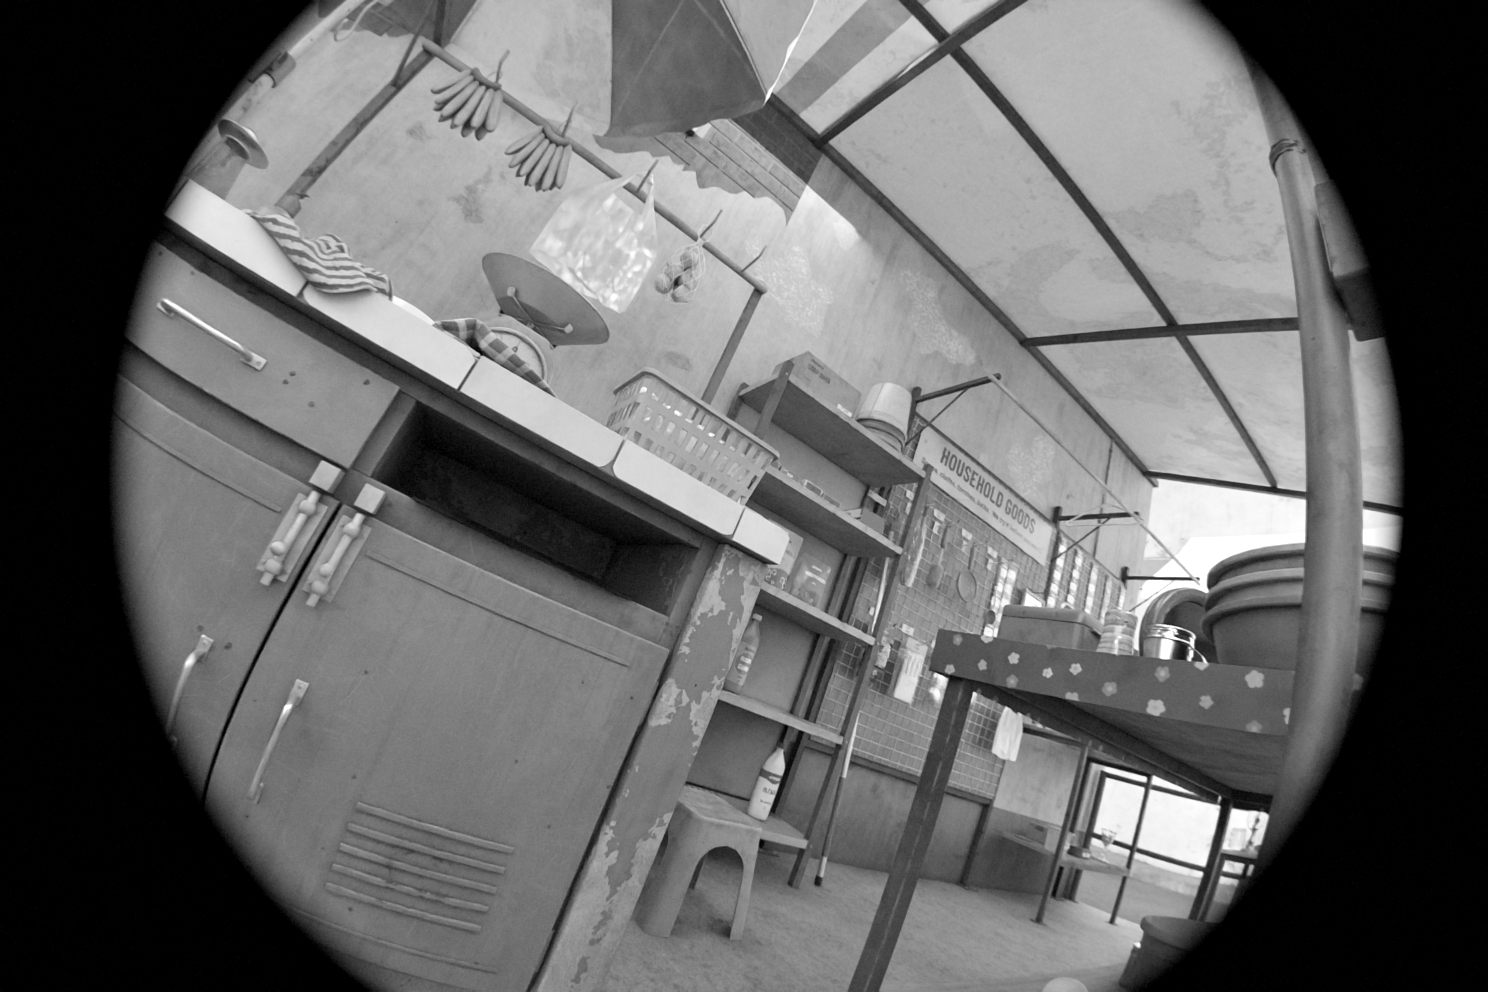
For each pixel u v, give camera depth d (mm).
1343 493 365
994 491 2947
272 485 552
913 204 2710
